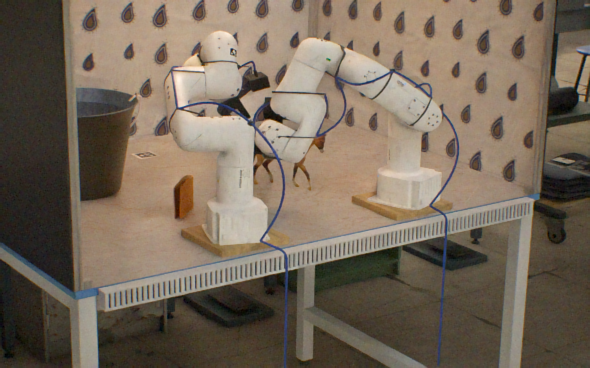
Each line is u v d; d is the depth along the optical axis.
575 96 6.876
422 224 3.071
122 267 2.748
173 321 4.655
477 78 3.440
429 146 3.651
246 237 2.853
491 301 4.894
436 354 4.422
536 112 3.255
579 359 4.403
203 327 4.608
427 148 3.660
